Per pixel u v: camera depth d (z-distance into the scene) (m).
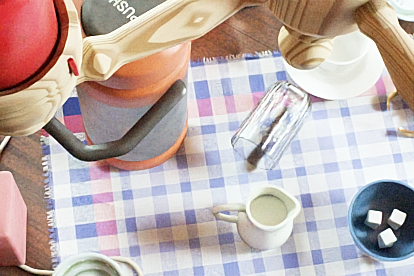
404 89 0.553
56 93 0.476
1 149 1.202
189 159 1.212
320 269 1.164
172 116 1.096
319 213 1.191
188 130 1.227
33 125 0.494
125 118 1.049
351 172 1.214
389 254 1.160
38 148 1.209
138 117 1.048
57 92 0.476
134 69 0.950
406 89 0.552
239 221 1.139
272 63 1.269
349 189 1.205
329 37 0.613
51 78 0.464
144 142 1.119
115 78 0.956
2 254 1.096
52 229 1.168
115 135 1.101
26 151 1.207
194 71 1.260
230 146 1.221
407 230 1.176
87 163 1.204
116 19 0.953
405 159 1.224
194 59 1.267
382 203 1.187
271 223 1.134
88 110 1.079
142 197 1.190
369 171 1.216
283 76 1.262
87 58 0.545
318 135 1.232
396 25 0.567
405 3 1.305
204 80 1.255
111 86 0.976
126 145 0.996
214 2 0.563
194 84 1.252
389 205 1.187
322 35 0.600
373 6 0.566
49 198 1.184
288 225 1.129
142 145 1.126
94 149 0.998
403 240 1.171
